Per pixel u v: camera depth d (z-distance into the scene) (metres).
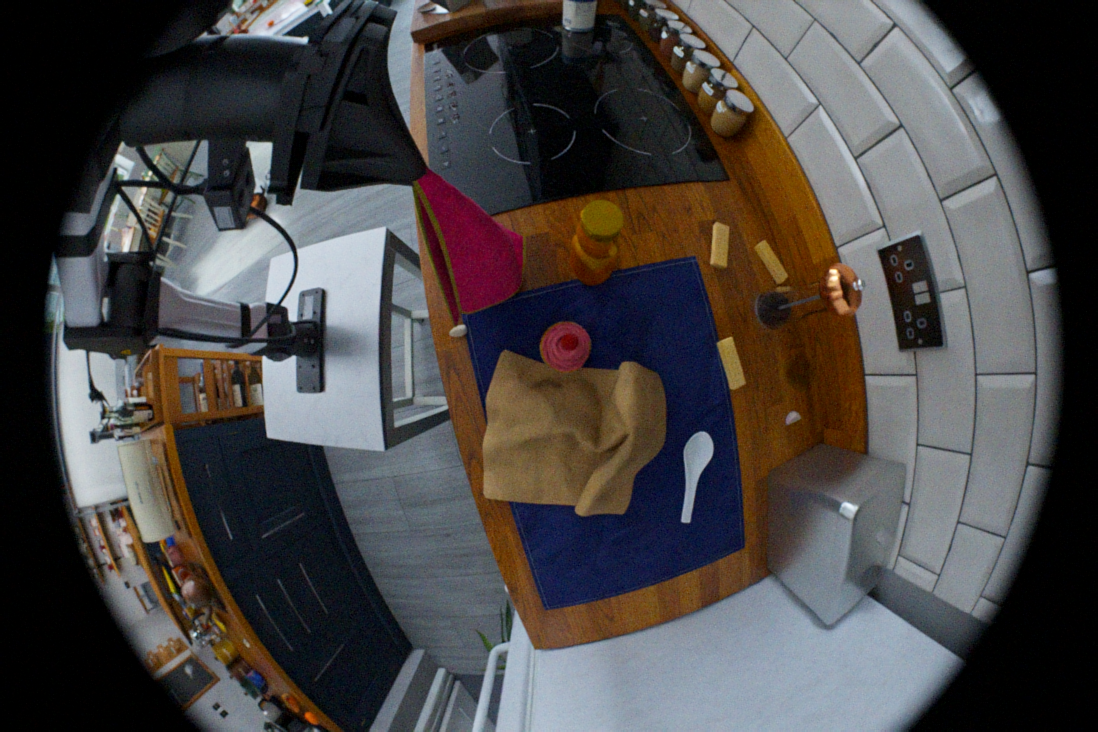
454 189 0.197
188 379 0.843
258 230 1.347
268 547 0.723
